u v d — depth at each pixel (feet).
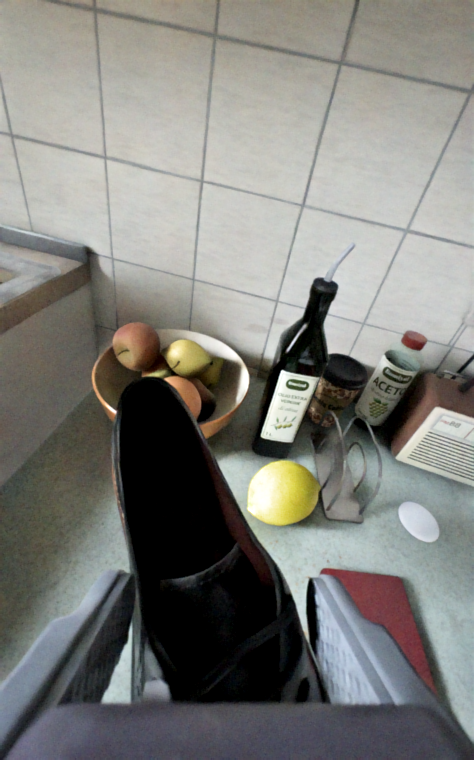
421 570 1.302
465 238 1.447
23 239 1.840
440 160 1.312
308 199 1.484
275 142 1.386
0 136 1.597
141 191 1.612
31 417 1.745
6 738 0.169
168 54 1.291
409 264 1.555
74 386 2.080
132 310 2.032
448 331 1.704
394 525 1.438
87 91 1.417
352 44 1.172
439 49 1.137
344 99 1.262
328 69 1.222
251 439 1.680
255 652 0.337
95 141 1.524
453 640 1.128
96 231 1.780
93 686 0.251
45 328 1.669
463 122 1.231
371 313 1.732
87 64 1.362
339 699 0.266
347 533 1.368
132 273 1.883
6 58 1.407
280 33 1.193
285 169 1.435
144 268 1.850
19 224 1.849
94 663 0.247
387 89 1.221
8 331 1.438
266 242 1.631
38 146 1.588
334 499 1.360
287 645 0.309
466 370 1.810
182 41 1.261
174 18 1.228
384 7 1.106
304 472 1.306
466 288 1.566
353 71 1.212
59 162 1.611
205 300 1.888
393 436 1.782
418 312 1.679
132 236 1.755
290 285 1.734
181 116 1.400
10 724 0.176
